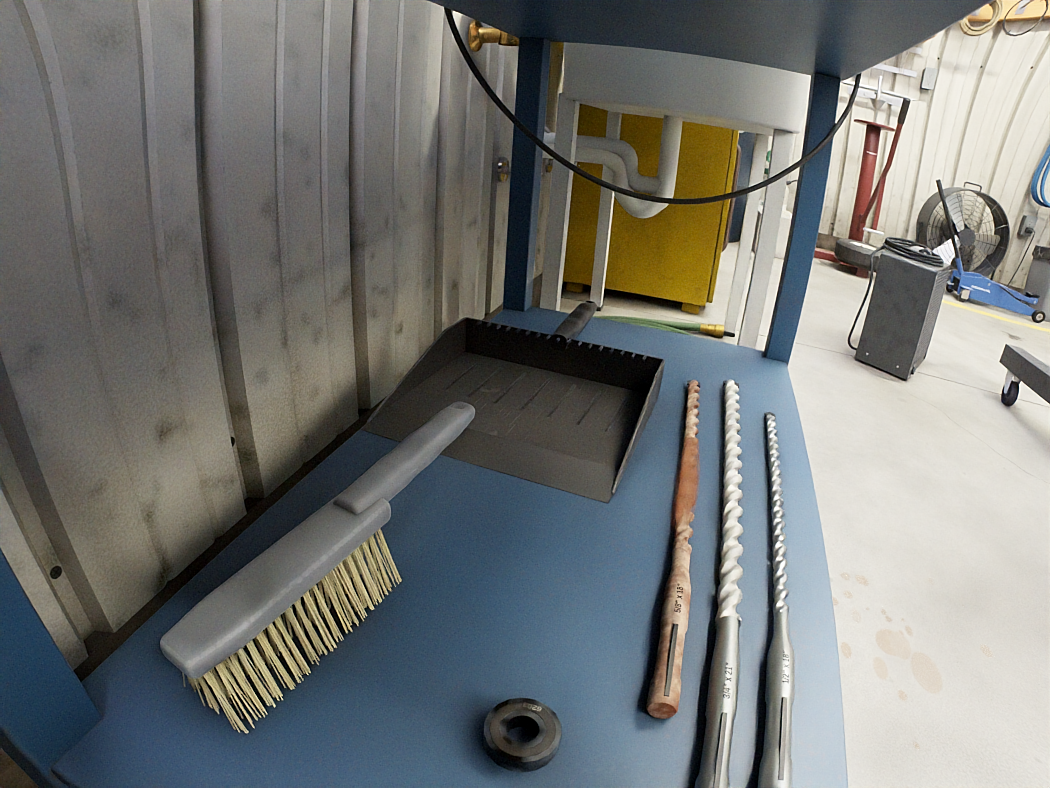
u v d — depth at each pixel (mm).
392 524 425
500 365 687
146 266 390
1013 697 475
